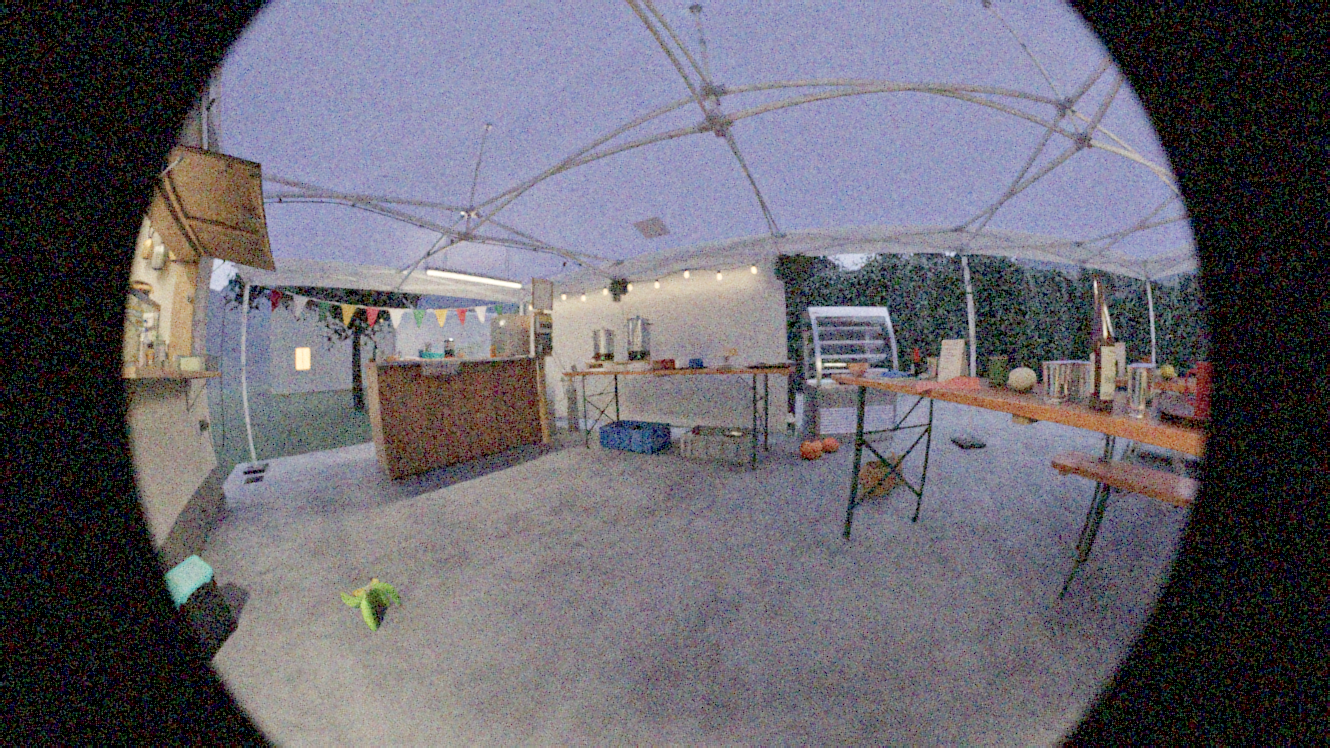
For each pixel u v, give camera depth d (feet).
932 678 1.151
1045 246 4.669
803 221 8.576
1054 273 11.456
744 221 9.049
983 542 2.648
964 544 2.826
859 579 2.987
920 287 17.634
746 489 6.433
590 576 3.619
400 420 6.291
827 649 2.034
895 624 2.040
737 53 4.077
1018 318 12.826
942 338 17.067
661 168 7.248
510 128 6.257
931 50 2.301
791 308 22.240
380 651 1.391
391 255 8.150
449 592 2.767
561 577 3.539
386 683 1.052
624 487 6.847
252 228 1.445
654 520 5.286
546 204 9.007
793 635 2.349
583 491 6.583
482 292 12.784
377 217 6.263
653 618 2.845
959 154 4.199
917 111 3.751
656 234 10.268
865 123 4.639
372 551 3.011
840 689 1.496
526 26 2.665
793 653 2.099
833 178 6.521
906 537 3.562
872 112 4.300
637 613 2.929
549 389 14.411
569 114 5.714
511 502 5.772
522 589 3.169
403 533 3.805
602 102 5.394
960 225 6.195
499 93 4.508
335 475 5.259
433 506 5.048
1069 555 1.210
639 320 10.058
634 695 1.762
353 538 3.114
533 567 3.690
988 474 4.544
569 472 7.783
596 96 5.235
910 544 3.358
